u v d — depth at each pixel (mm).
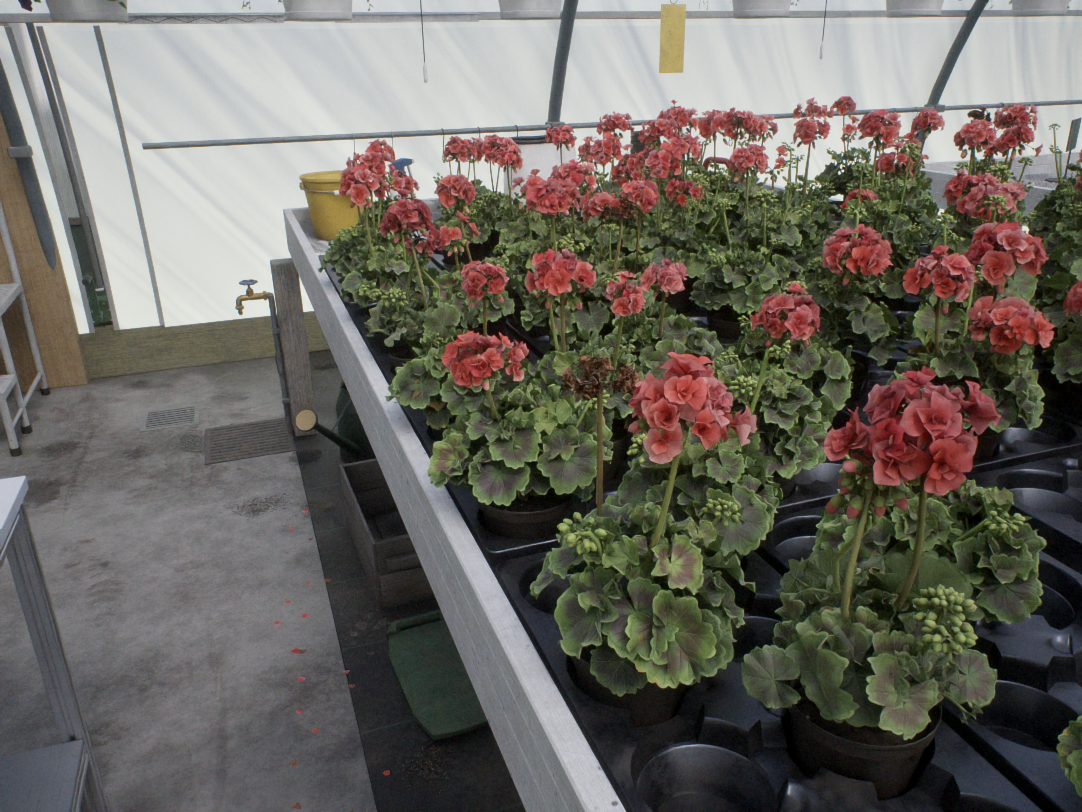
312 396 3260
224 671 2041
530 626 804
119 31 3274
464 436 961
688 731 706
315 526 2665
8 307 3664
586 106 4156
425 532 1069
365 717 1890
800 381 1124
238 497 2851
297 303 3119
